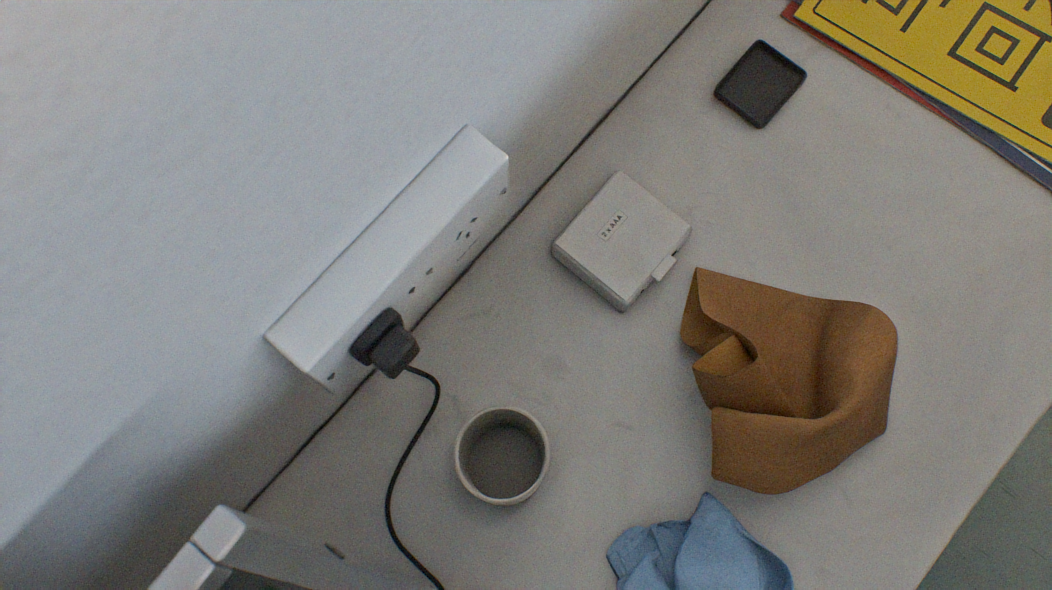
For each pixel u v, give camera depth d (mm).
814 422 678
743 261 806
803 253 808
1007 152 827
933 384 780
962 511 754
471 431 710
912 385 779
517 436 760
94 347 405
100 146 321
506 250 806
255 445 666
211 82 345
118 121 320
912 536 748
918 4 861
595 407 771
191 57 327
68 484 475
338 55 402
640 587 714
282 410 661
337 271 547
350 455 759
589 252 774
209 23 323
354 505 749
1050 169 823
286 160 425
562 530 745
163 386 483
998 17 857
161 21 305
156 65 316
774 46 859
